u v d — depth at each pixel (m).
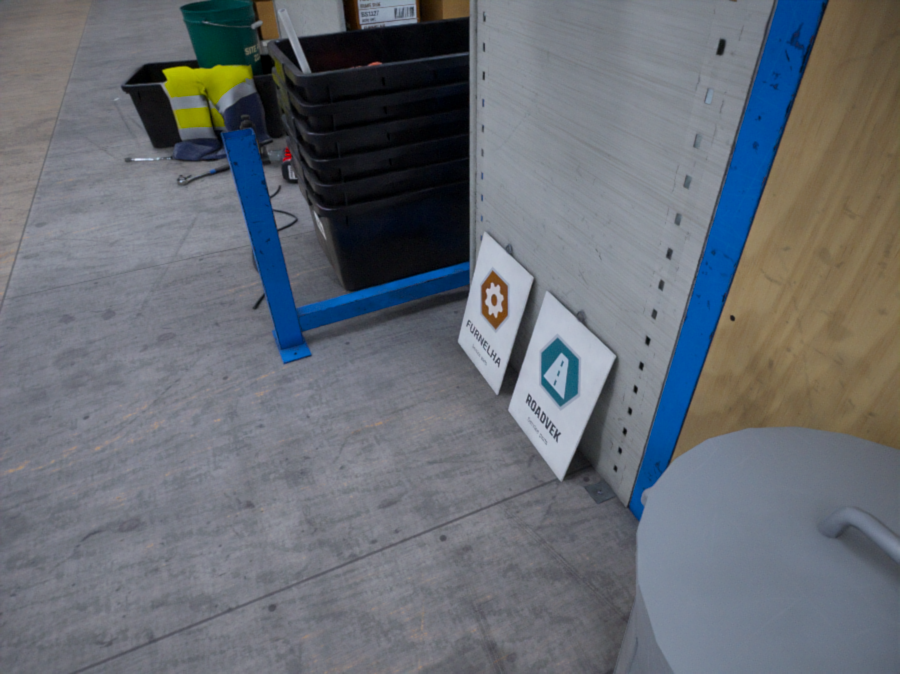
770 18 0.548
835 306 0.566
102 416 1.265
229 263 1.760
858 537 0.416
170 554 0.998
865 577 0.392
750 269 0.648
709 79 0.627
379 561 0.976
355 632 0.885
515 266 1.166
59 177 2.332
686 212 0.711
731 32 0.586
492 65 1.051
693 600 0.396
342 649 0.866
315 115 1.269
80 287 1.680
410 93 1.322
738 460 0.487
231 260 1.774
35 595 0.947
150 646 0.878
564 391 1.056
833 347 0.580
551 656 0.850
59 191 2.223
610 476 1.066
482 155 1.205
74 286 1.685
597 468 1.104
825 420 0.612
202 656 0.864
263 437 1.203
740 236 0.647
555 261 1.036
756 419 0.701
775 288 0.625
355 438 1.193
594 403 0.984
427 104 1.374
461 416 1.233
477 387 1.301
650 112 0.721
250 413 1.259
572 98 0.859
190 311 1.568
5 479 1.137
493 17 1.002
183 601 0.932
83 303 1.614
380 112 1.339
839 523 0.404
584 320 1.000
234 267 1.741
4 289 1.684
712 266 0.698
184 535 1.027
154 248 1.848
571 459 1.059
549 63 0.888
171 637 0.888
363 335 1.462
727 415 0.745
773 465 0.478
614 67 0.758
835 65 0.504
